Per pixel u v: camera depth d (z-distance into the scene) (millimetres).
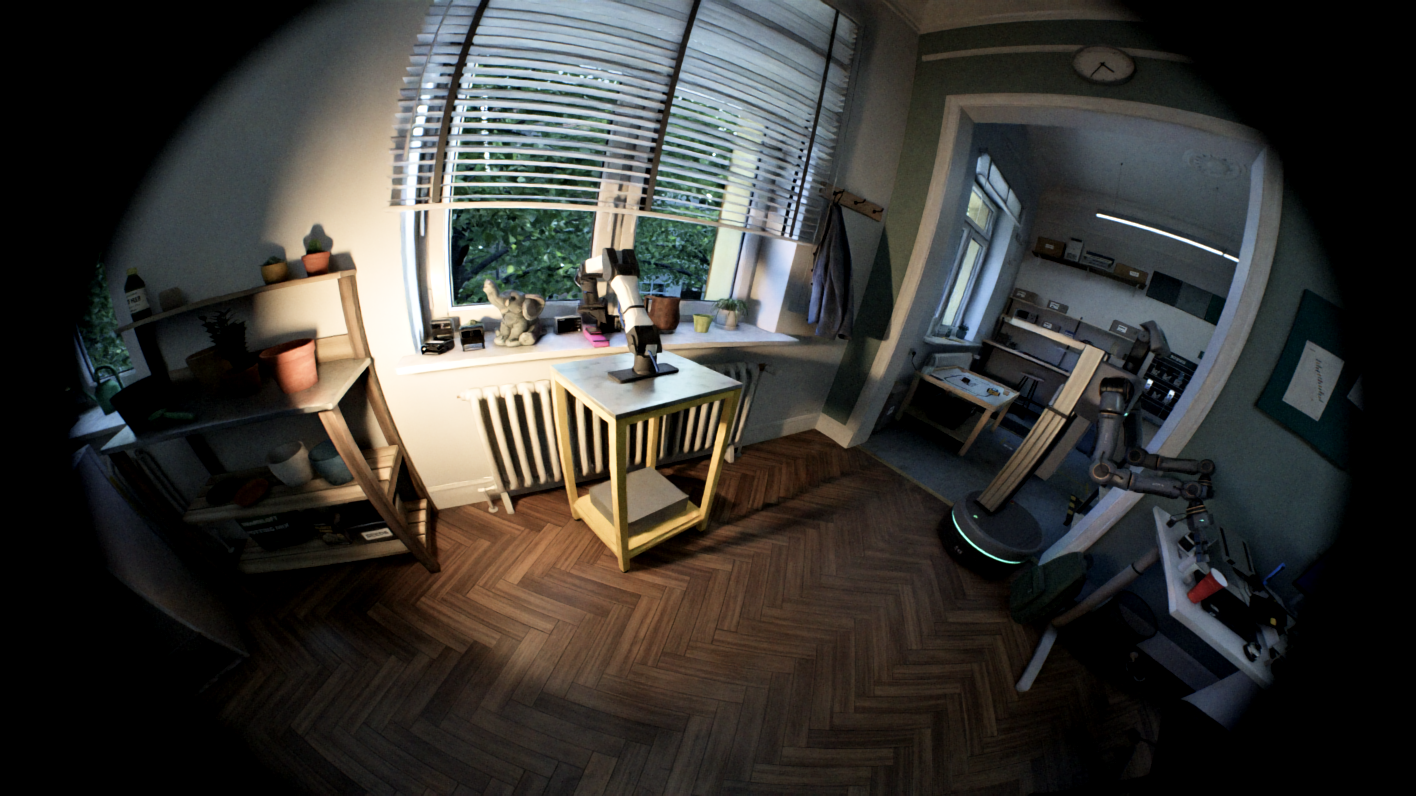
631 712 633
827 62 773
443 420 1035
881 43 793
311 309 577
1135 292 2126
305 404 459
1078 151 1430
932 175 1248
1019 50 487
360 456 615
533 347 1024
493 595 902
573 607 942
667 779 444
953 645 878
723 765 500
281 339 547
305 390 506
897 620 1008
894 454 2203
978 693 663
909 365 2748
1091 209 2179
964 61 740
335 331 660
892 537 1449
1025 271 3238
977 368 4185
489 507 1276
